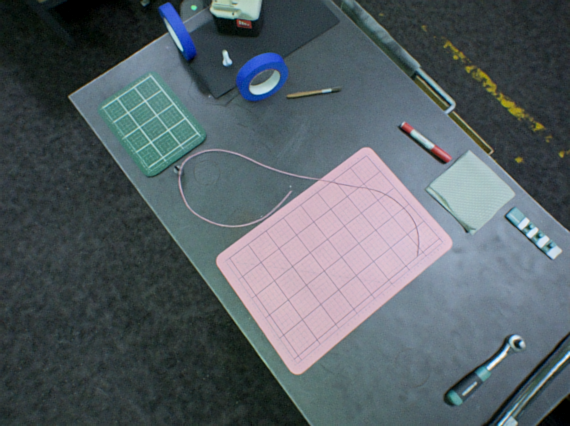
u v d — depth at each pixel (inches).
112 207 65.87
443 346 28.62
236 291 29.42
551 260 30.40
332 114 33.78
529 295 29.66
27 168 67.68
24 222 65.08
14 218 65.25
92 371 58.85
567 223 65.58
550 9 76.92
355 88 34.48
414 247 30.43
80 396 57.97
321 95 34.28
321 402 27.54
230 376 58.76
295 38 35.69
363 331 28.87
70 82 72.37
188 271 63.01
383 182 31.90
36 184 66.90
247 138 33.11
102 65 73.43
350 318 28.94
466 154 31.96
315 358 28.17
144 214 65.57
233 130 33.30
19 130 69.61
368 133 33.30
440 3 77.76
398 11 77.21
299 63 35.14
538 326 29.06
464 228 31.06
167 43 35.63
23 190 66.59
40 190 66.62
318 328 28.73
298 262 30.05
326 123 33.54
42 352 59.61
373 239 30.58
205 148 32.82
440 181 31.94
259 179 32.10
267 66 29.96
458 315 29.22
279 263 30.02
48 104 71.09
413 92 34.40
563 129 70.29
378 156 32.72
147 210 65.77
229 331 60.51
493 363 27.76
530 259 30.41
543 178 67.75
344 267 29.96
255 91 32.89
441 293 29.66
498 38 75.53
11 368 59.14
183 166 32.37
